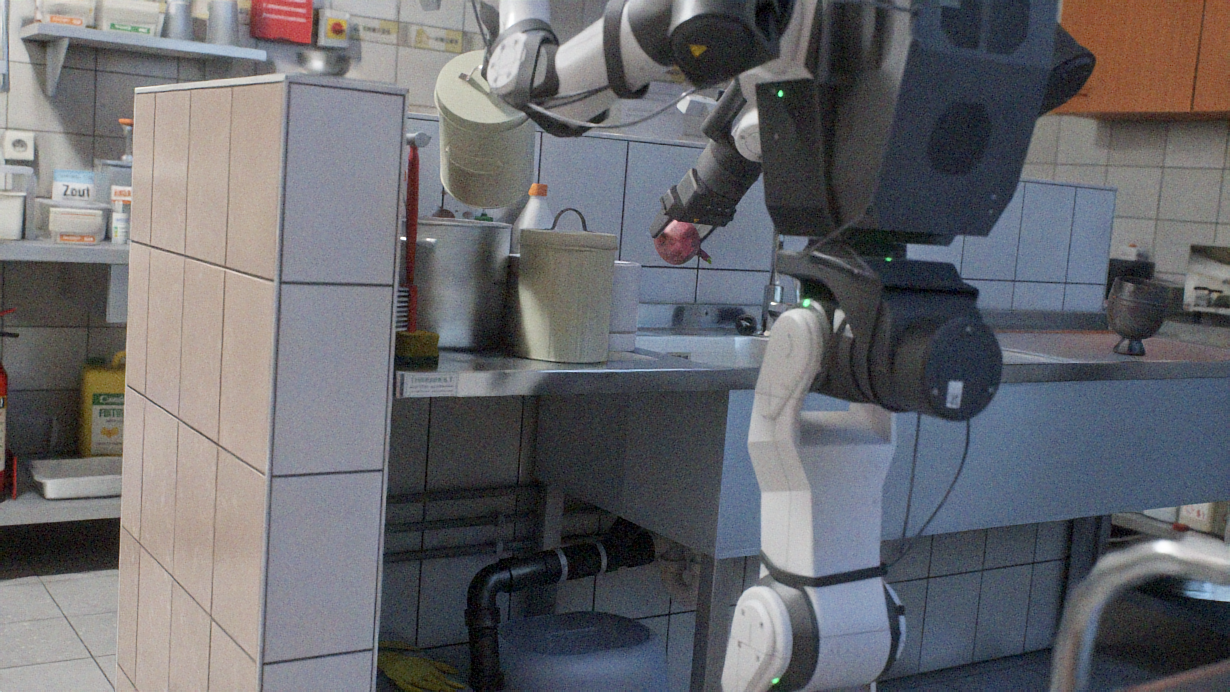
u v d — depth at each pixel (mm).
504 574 2255
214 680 1876
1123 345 2861
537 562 2296
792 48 1457
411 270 1874
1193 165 4962
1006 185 1466
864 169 1403
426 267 2063
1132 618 3953
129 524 2276
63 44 3856
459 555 2550
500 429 2561
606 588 2755
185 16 4021
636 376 1983
